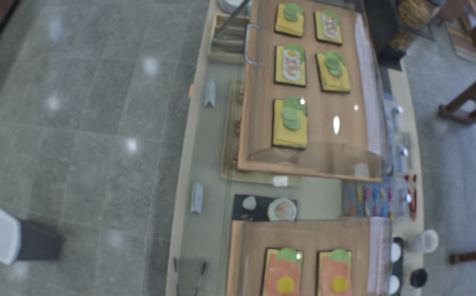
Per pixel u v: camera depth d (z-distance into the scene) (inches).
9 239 42.98
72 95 79.29
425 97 91.00
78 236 66.50
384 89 45.81
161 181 73.64
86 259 64.81
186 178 38.52
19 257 45.33
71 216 67.97
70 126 76.06
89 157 73.74
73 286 61.84
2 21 84.53
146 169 74.28
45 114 76.49
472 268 71.30
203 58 44.91
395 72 48.03
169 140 77.43
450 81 95.73
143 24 89.85
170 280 33.94
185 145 40.00
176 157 76.08
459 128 88.61
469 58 102.78
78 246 65.63
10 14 88.52
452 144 85.89
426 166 81.92
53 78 80.69
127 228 68.80
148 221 69.98
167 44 87.67
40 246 53.85
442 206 77.89
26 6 91.04
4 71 80.18
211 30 46.96
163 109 80.22
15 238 43.27
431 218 76.29
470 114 87.26
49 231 65.76
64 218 67.53
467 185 81.24
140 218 70.00
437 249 73.08
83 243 66.08
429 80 94.05
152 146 76.46
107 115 78.19
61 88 79.76
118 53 85.31
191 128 40.88
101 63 83.67
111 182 72.20
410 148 43.12
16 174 69.48
